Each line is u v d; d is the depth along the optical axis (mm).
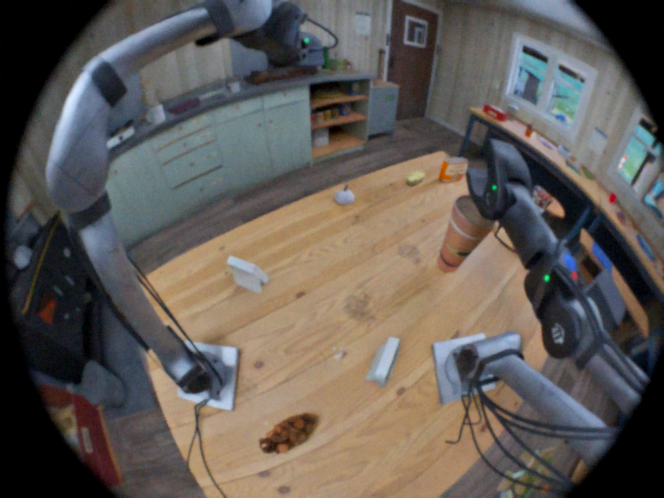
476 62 2145
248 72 1644
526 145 1509
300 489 255
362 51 2058
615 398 56
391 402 388
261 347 457
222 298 527
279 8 159
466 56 2199
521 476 470
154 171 1290
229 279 563
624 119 700
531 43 1262
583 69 876
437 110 3240
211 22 117
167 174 1383
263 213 1800
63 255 724
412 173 829
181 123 1210
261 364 432
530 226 233
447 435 326
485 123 1782
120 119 1114
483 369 277
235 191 1958
